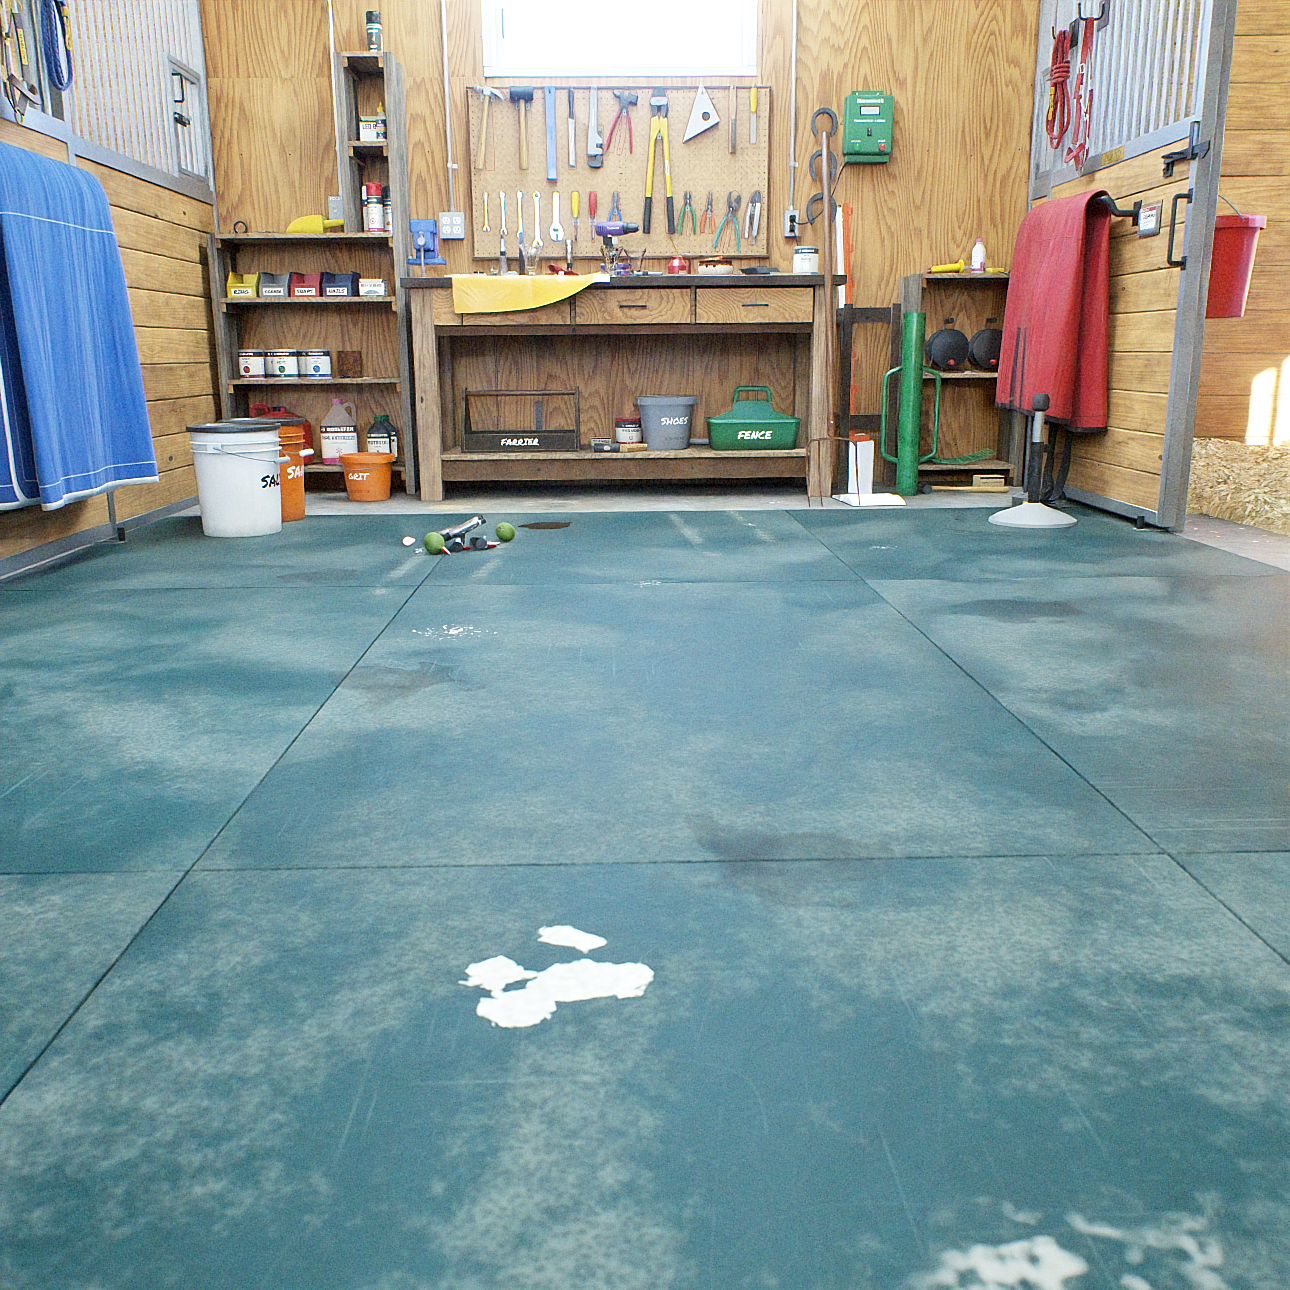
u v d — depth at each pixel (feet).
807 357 17.781
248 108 17.094
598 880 4.663
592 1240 2.774
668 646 8.344
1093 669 7.654
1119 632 8.642
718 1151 3.078
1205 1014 3.691
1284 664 7.736
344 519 14.882
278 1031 3.641
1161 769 5.831
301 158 17.270
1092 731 6.418
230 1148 3.106
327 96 17.081
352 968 4.011
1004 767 5.878
